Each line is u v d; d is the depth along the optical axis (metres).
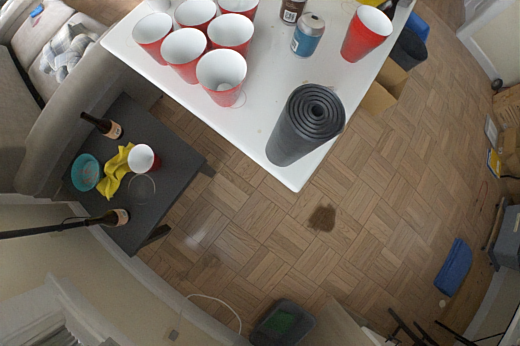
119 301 0.758
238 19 0.402
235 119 0.485
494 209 1.169
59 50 0.765
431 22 1.383
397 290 1.123
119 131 0.742
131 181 0.760
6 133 0.529
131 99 0.797
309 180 1.209
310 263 1.156
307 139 0.237
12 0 0.768
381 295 1.123
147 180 0.760
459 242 1.090
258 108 0.487
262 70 0.499
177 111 1.257
